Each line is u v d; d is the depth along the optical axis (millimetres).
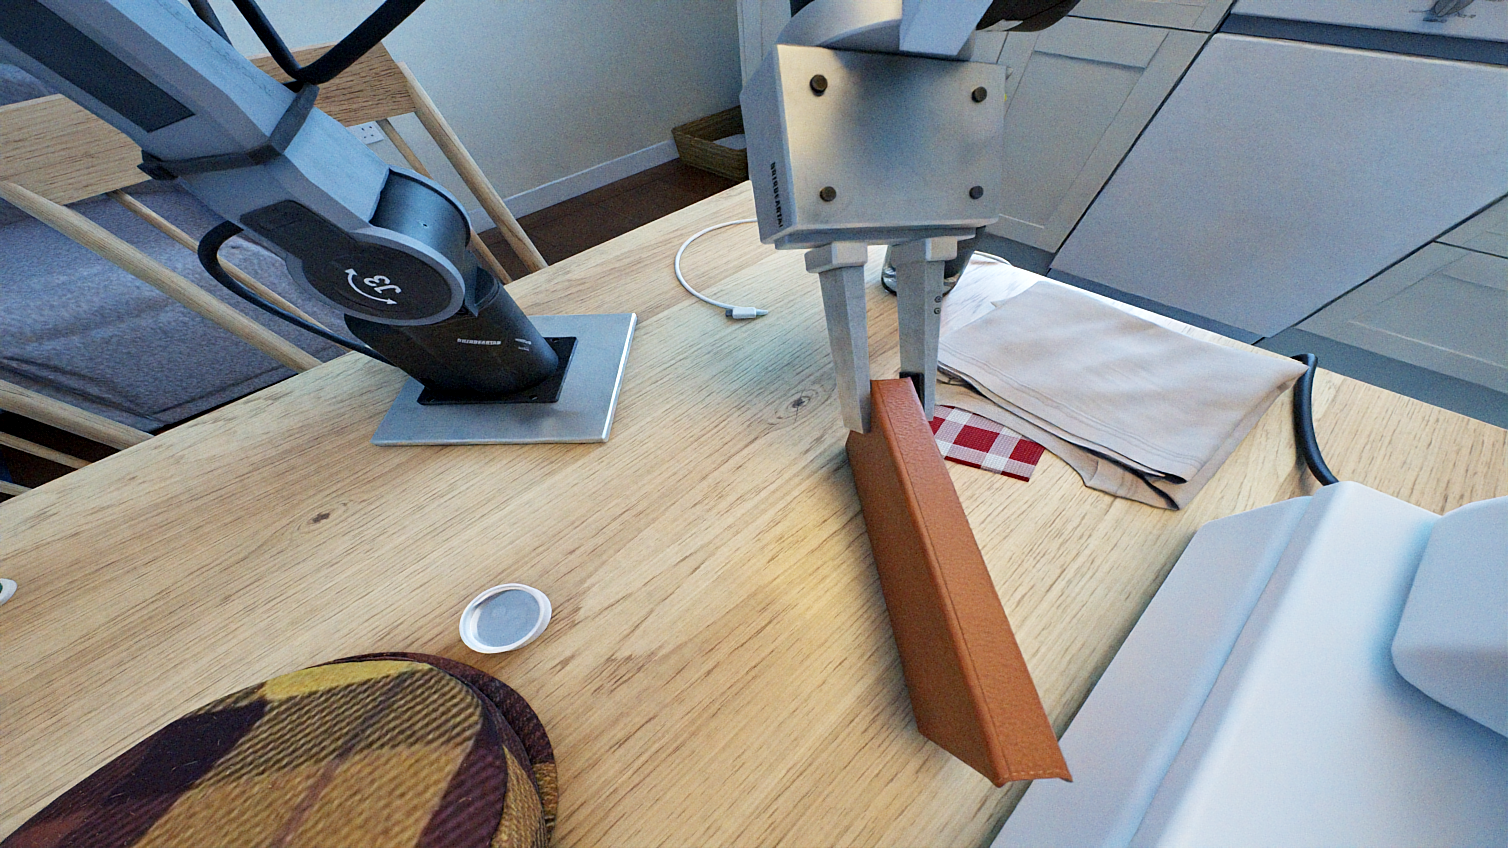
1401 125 814
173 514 283
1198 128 972
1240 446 291
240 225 178
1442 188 839
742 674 221
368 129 1387
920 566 174
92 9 130
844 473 287
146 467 305
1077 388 313
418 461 302
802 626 234
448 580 253
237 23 1110
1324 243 990
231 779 159
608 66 1705
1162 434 288
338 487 292
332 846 140
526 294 407
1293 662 148
